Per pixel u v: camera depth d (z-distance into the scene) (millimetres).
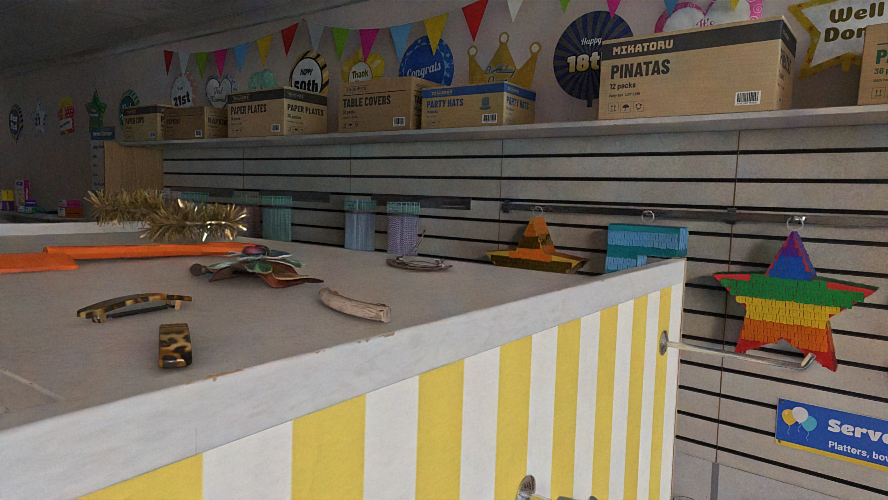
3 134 6341
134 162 4357
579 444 564
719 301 2240
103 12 4020
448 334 380
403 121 2718
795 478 2127
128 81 4793
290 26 3561
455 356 388
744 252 2182
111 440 217
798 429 2107
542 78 2647
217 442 251
